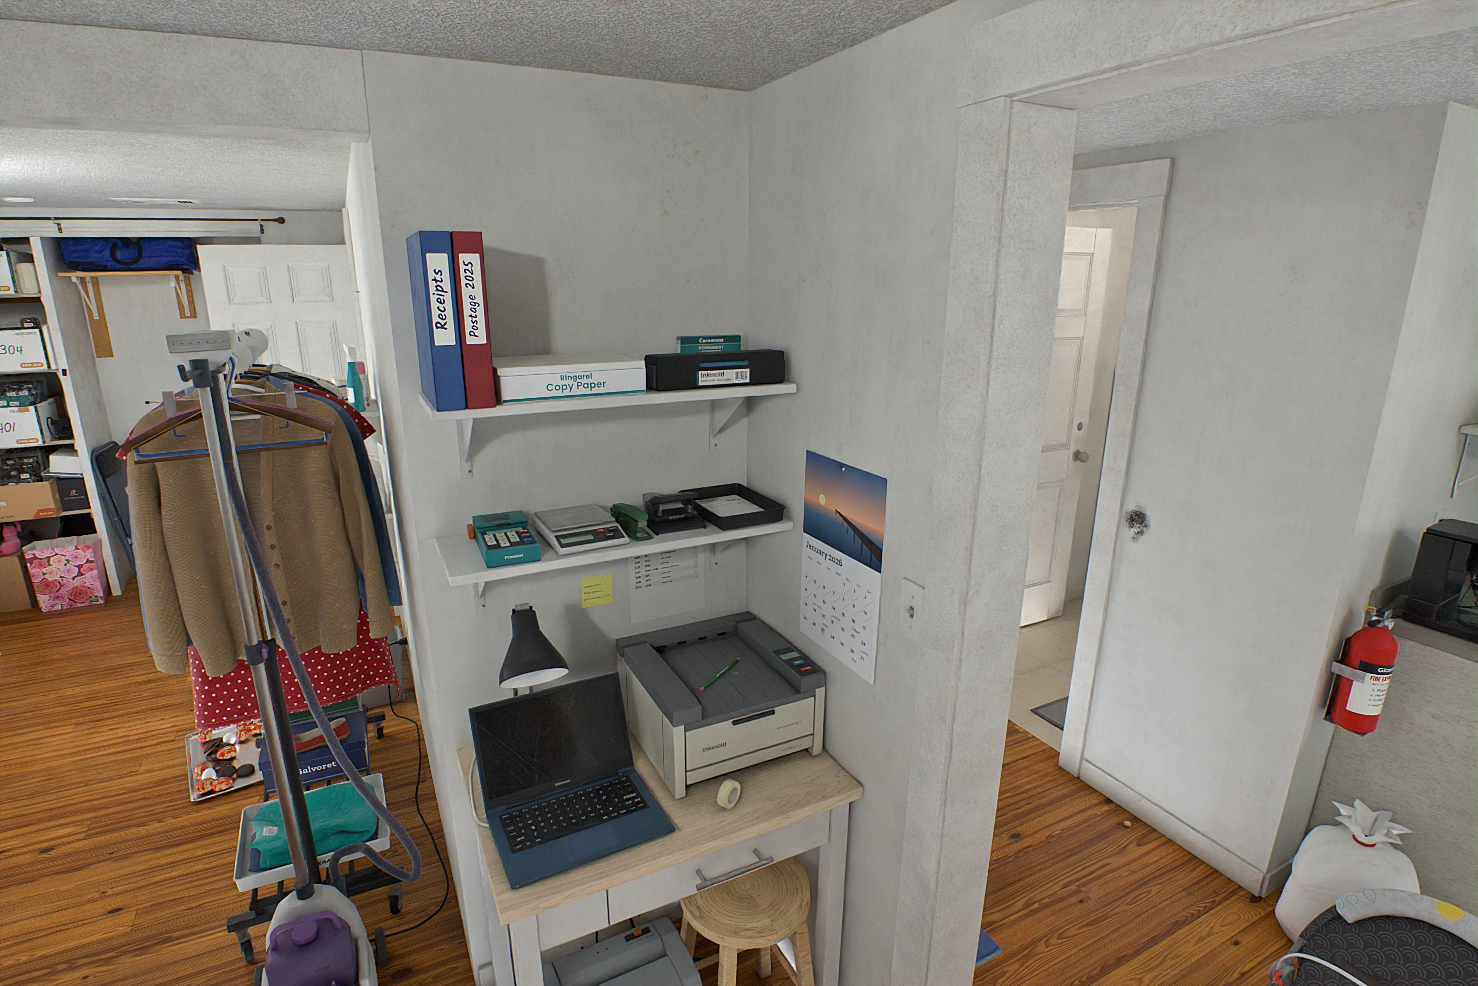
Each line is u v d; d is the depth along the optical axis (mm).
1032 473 1236
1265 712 2146
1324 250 1869
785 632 1827
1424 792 1964
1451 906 1574
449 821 1968
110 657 3655
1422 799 1969
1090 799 2661
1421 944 1577
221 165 2593
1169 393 2293
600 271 1611
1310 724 2066
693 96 1604
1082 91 978
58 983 1921
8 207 3740
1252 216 2011
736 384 1567
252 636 1645
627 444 1739
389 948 2060
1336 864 1926
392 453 2179
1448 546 1889
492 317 1536
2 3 1037
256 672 1664
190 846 2424
